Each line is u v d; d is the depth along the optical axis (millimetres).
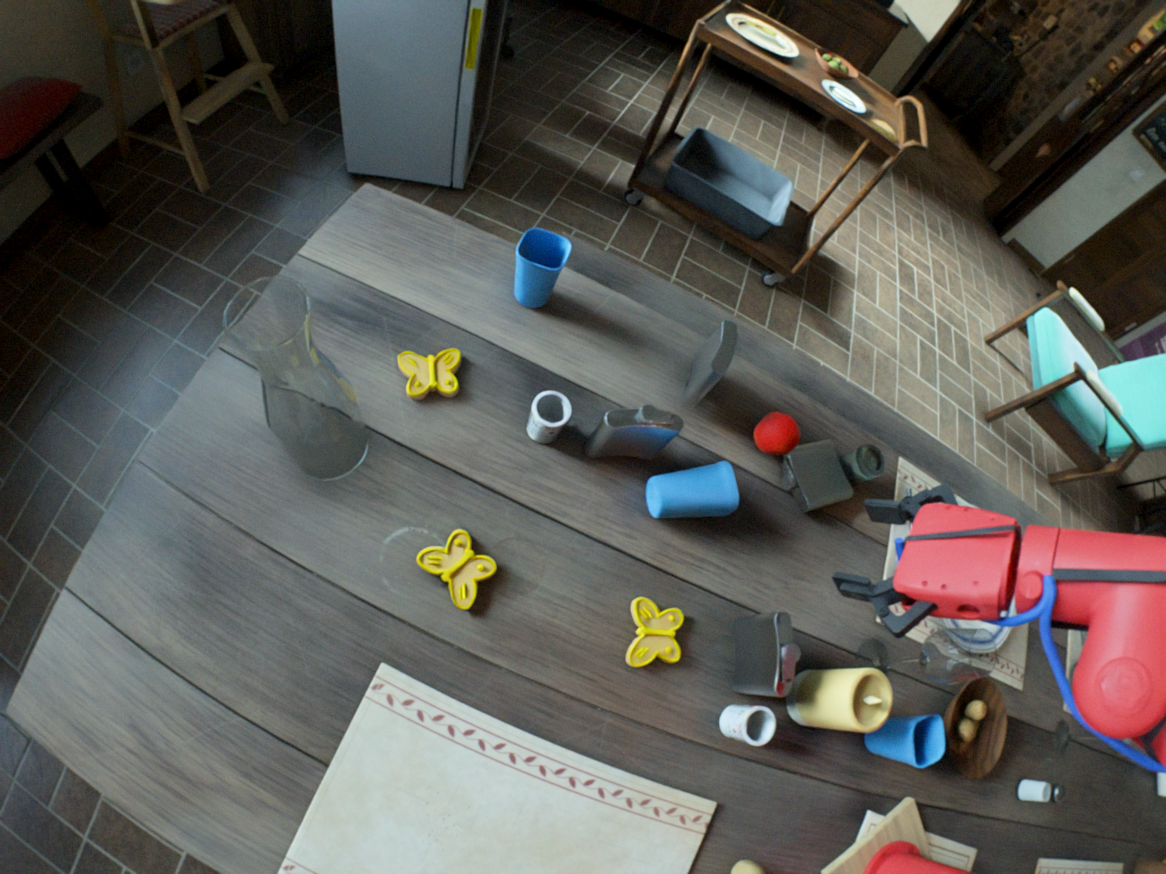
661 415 577
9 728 802
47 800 774
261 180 1585
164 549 480
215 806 399
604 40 2478
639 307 753
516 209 1780
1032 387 2315
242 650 469
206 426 541
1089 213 2386
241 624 478
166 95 1171
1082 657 253
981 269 2619
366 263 674
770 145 2409
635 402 691
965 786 594
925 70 2365
